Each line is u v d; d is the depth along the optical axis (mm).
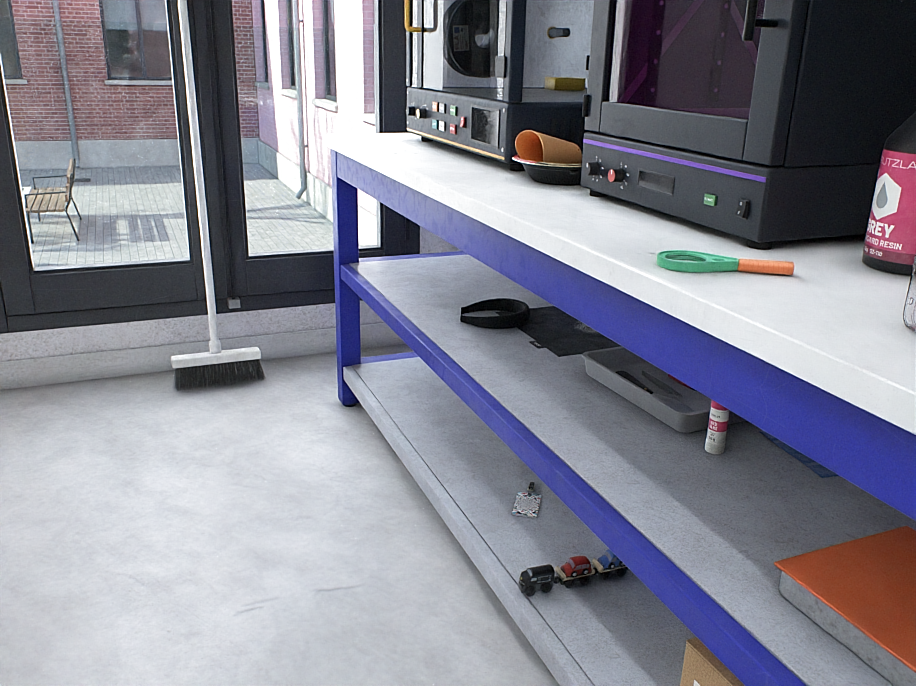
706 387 874
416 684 1424
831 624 883
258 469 2123
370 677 1437
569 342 1750
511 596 1439
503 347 1714
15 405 2452
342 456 2200
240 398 2539
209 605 1609
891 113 1054
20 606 1593
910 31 1022
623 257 1004
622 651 1310
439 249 2970
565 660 1291
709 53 1416
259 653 1487
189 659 1468
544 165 1472
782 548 1044
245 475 2092
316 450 2229
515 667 1469
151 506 1943
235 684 1414
